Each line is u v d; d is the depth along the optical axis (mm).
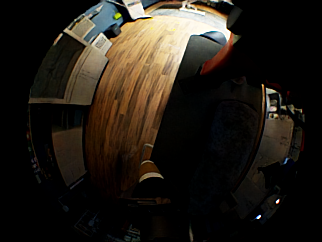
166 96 1115
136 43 1038
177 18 887
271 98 795
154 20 926
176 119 381
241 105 191
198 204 234
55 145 472
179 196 120
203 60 344
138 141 1193
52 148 387
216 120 274
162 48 1037
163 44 1025
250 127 180
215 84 221
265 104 958
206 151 280
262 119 1030
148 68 1086
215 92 359
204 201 224
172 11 816
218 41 465
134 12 587
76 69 510
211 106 367
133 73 1103
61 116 628
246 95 344
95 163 1303
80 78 663
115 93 1146
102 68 993
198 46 333
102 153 1260
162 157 402
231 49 53
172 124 384
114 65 1100
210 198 220
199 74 228
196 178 280
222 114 243
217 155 232
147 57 1066
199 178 269
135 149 1207
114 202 1419
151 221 73
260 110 342
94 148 1265
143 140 1188
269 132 768
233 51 53
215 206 218
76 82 623
